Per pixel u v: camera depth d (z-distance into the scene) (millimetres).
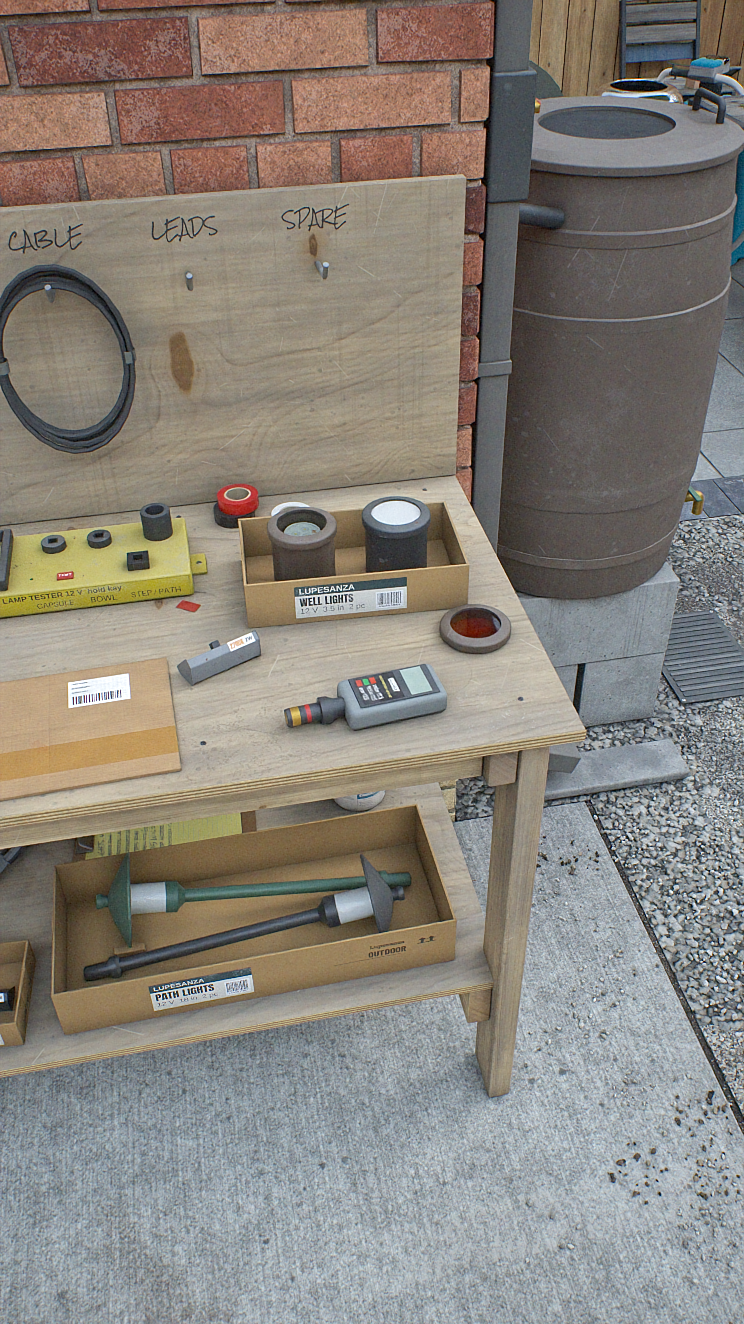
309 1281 1636
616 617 2373
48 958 1731
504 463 2117
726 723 2577
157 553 1542
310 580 1433
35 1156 1791
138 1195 1739
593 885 2209
